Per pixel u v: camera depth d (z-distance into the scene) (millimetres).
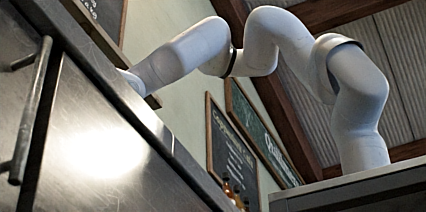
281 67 4304
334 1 3841
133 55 2426
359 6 3707
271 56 1362
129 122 757
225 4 3748
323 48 1172
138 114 754
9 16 591
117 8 2395
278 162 3985
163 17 2885
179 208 803
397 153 4573
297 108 4500
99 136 667
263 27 1305
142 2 2694
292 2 3995
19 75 578
